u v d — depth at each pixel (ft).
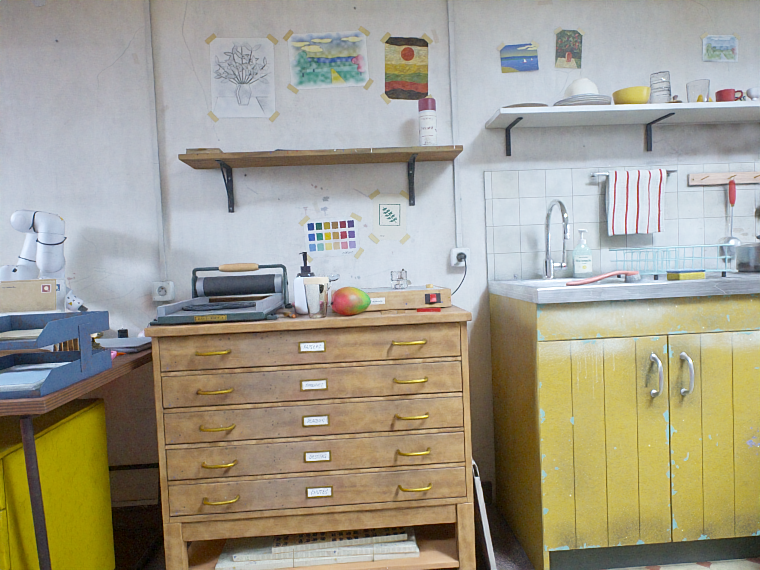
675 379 5.482
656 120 7.037
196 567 5.536
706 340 5.483
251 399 5.235
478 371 7.296
